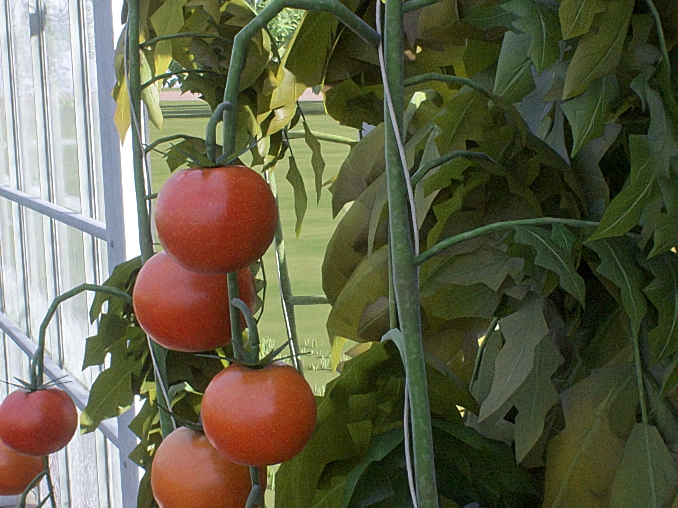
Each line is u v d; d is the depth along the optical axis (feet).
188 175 1.856
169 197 1.851
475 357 3.306
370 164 3.466
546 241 2.107
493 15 2.393
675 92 2.371
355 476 2.476
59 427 3.489
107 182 10.486
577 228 2.246
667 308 2.049
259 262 3.764
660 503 2.241
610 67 2.007
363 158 3.566
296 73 3.818
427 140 2.968
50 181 14.446
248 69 3.654
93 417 4.253
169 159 3.948
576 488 2.411
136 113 3.713
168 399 3.763
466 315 2.515
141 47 3.715
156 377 3.749
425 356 2.476
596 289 2.430
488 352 2.856
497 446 2.519
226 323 2.124
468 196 2.422
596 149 2.285
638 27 2.048
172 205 1.840
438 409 2.750
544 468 2.665
